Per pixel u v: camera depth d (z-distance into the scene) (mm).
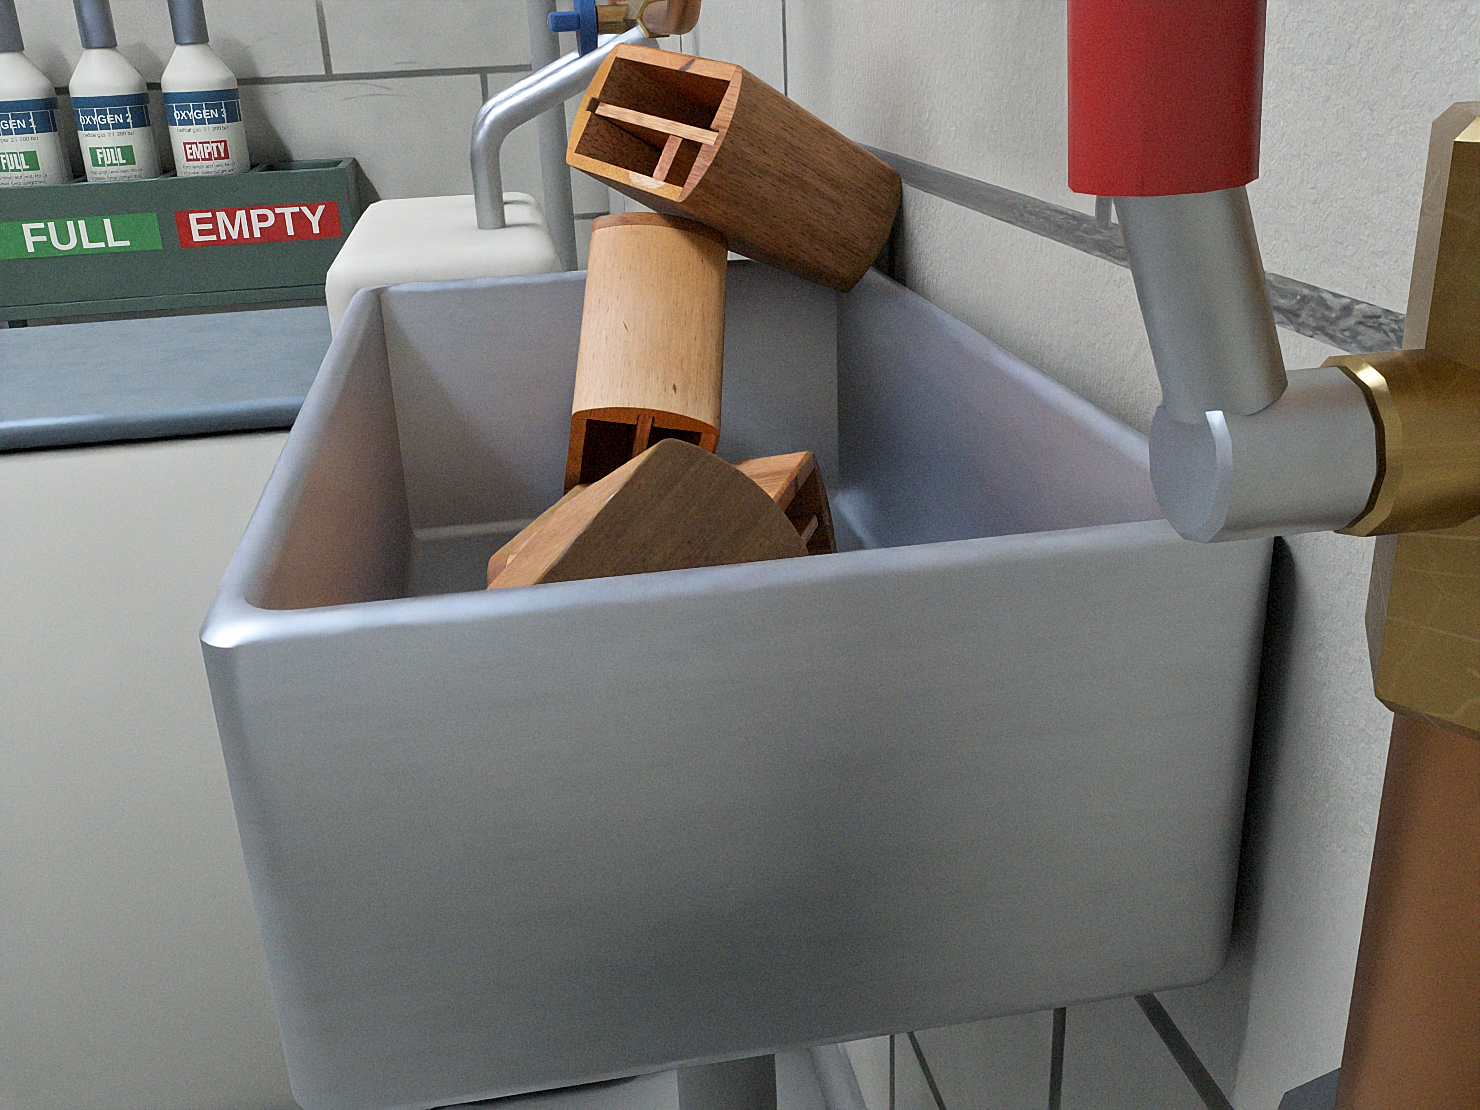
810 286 668
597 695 294
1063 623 309
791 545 363
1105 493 383
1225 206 117
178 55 1890
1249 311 120
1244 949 363
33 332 1016
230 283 1959
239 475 812
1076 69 115
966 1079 642
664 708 298
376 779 292
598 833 307
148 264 1930
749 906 321
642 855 311
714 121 538
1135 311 388
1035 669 312
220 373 869
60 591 818
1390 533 132
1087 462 393
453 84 2075
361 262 790
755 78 539
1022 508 449
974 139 502
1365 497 127
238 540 826
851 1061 916
